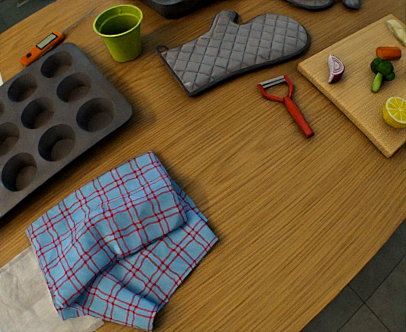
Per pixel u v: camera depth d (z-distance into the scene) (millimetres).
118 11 576
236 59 575
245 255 453
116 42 552
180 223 451
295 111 539
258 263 448
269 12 677
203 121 550
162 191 449
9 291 423
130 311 396
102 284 412
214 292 431
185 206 469
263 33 607
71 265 408
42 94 544
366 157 519
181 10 640
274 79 583
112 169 497
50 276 405
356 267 441
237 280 438
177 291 432
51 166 480
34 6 1621
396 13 697
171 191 452
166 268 434
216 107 562
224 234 467
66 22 679
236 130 542
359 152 523
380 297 1250
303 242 460
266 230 469
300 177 504
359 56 597
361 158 518
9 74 613
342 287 430
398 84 568
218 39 599
